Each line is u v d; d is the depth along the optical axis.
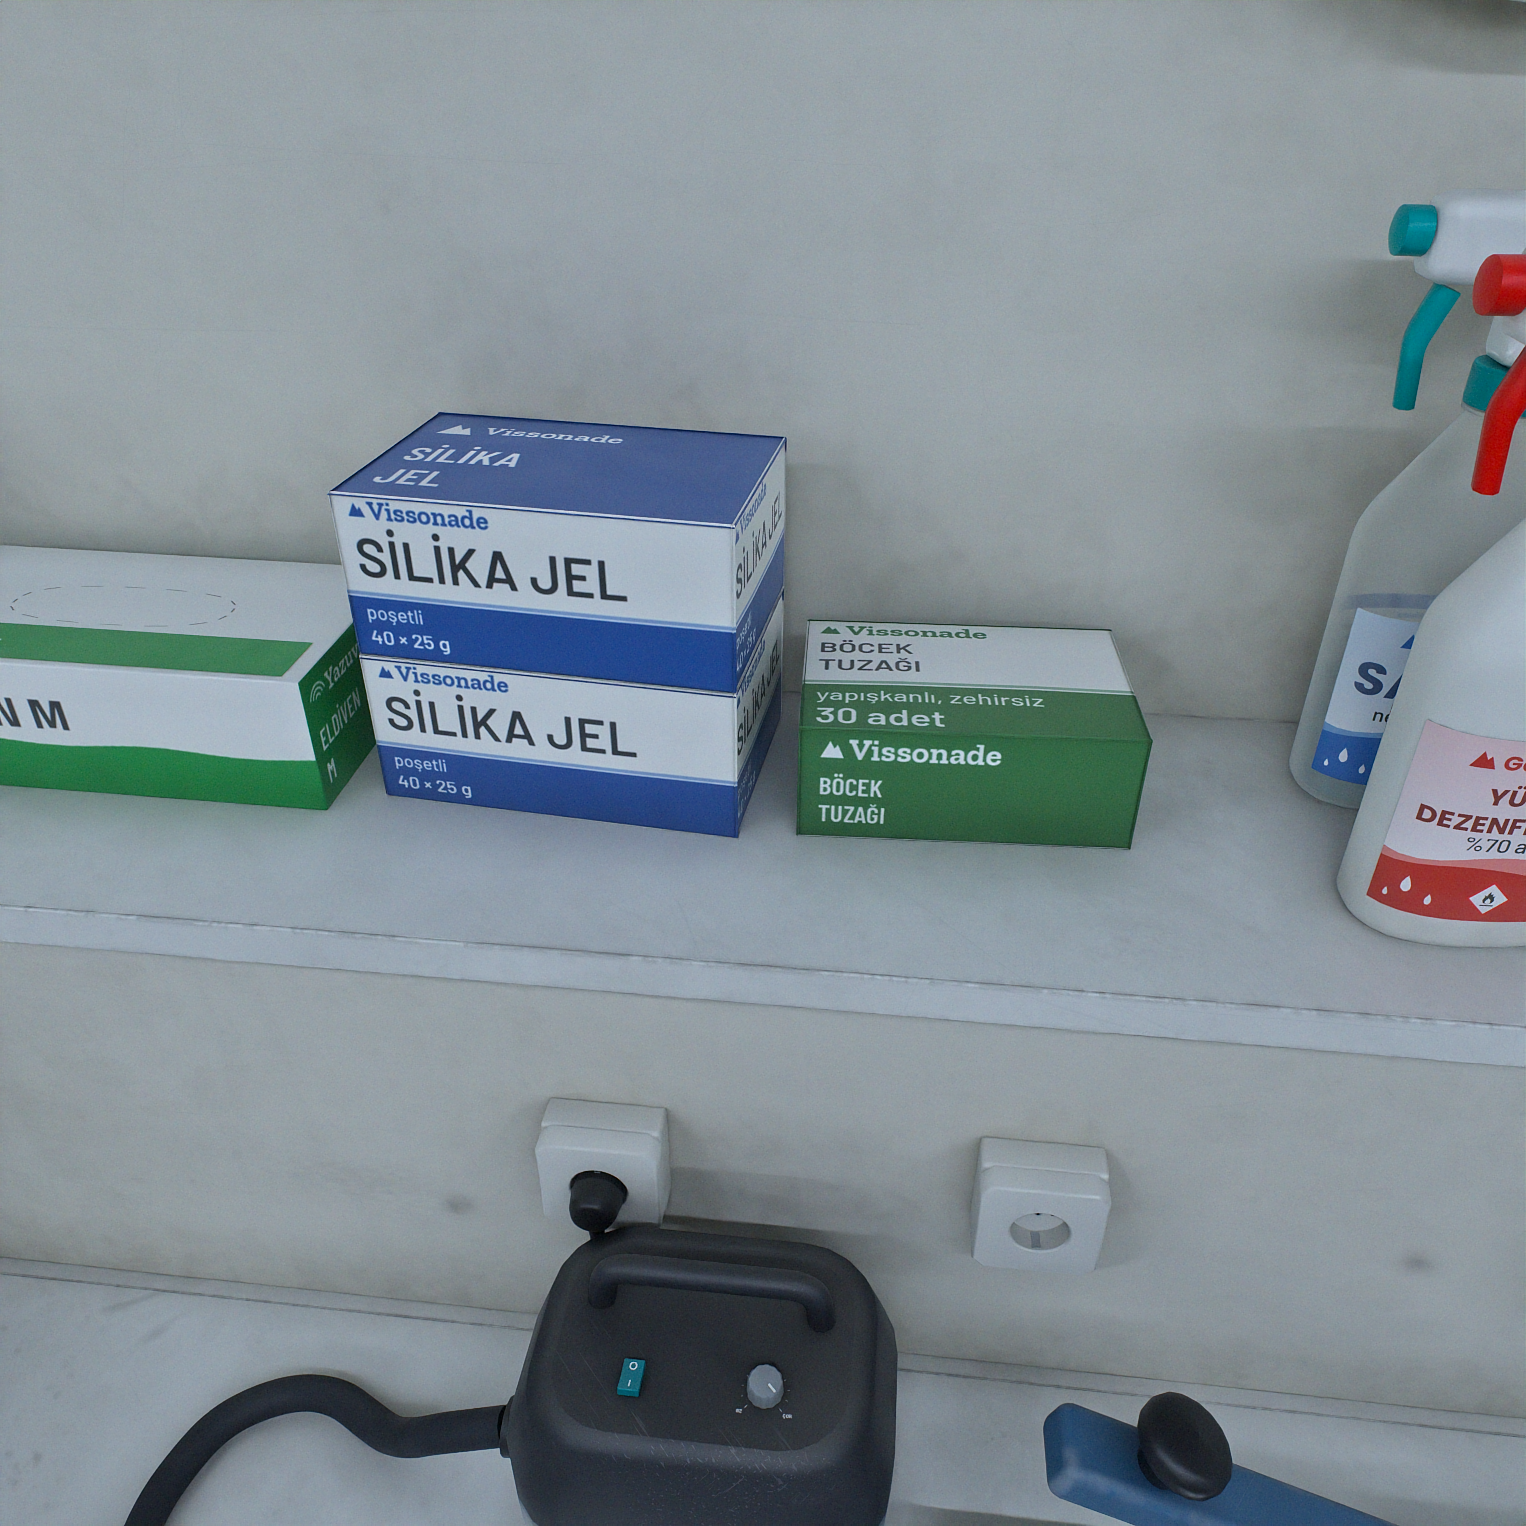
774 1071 0.828
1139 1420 0.648
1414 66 0.485
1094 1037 0.781
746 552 0.502
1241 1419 0.942
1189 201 0.519
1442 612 0.447
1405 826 0.475
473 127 0.533
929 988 0.480
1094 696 0.550
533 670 0.527
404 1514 0.879
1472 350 0.539
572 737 0.541
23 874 0.529
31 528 0.664
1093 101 0.503
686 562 0.485
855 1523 0.715
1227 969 0.485
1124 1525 0.877
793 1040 0.811
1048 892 0.524
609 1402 0.727
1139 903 0.518
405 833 0.556
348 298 0.579
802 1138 0.861
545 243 0.556
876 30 0.498
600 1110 0.855
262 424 0.618
